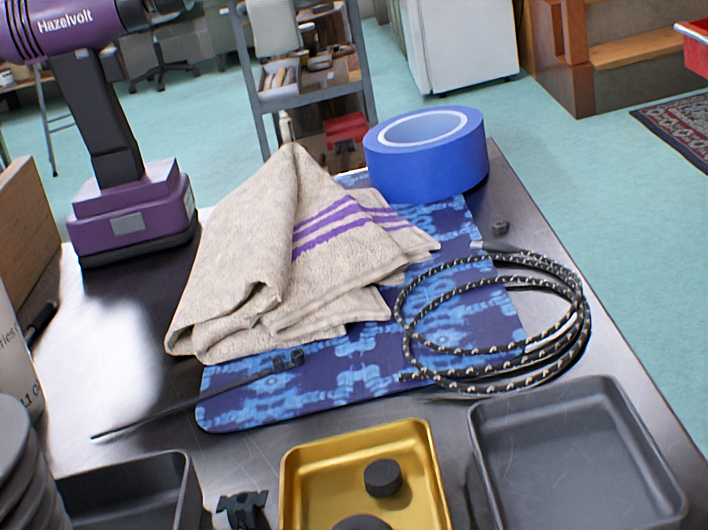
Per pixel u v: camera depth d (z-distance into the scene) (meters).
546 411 0.453
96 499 0.463
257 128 2.854
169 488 0.463
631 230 2.555
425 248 0.655
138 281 0.749
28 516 0.343
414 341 0.552
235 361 0.582
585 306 0.537
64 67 0.751
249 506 0.431
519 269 0.609
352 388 0.521
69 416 0.573
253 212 0.653
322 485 0.446
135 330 0.665
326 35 3.517
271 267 0.572
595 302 0.548
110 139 0.777
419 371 0.520
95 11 0.725
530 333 0.533
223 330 0.576
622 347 0.498
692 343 1.994
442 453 0.451
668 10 3.612
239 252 0.619
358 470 0.450
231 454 0.494
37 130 5.761
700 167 2.815
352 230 0.629
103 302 0.727
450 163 0.738
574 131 3.399
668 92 3.486
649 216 2.608
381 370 0.531
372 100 2.844
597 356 0.496
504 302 0.569
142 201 0.783
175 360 0.608
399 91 4.524
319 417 0.506
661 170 2.883
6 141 5.679
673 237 2.459
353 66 2.928
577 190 2.897
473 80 4.176
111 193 0.779
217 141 4.482
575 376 0.484
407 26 4.245
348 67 2.979
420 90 4.187
